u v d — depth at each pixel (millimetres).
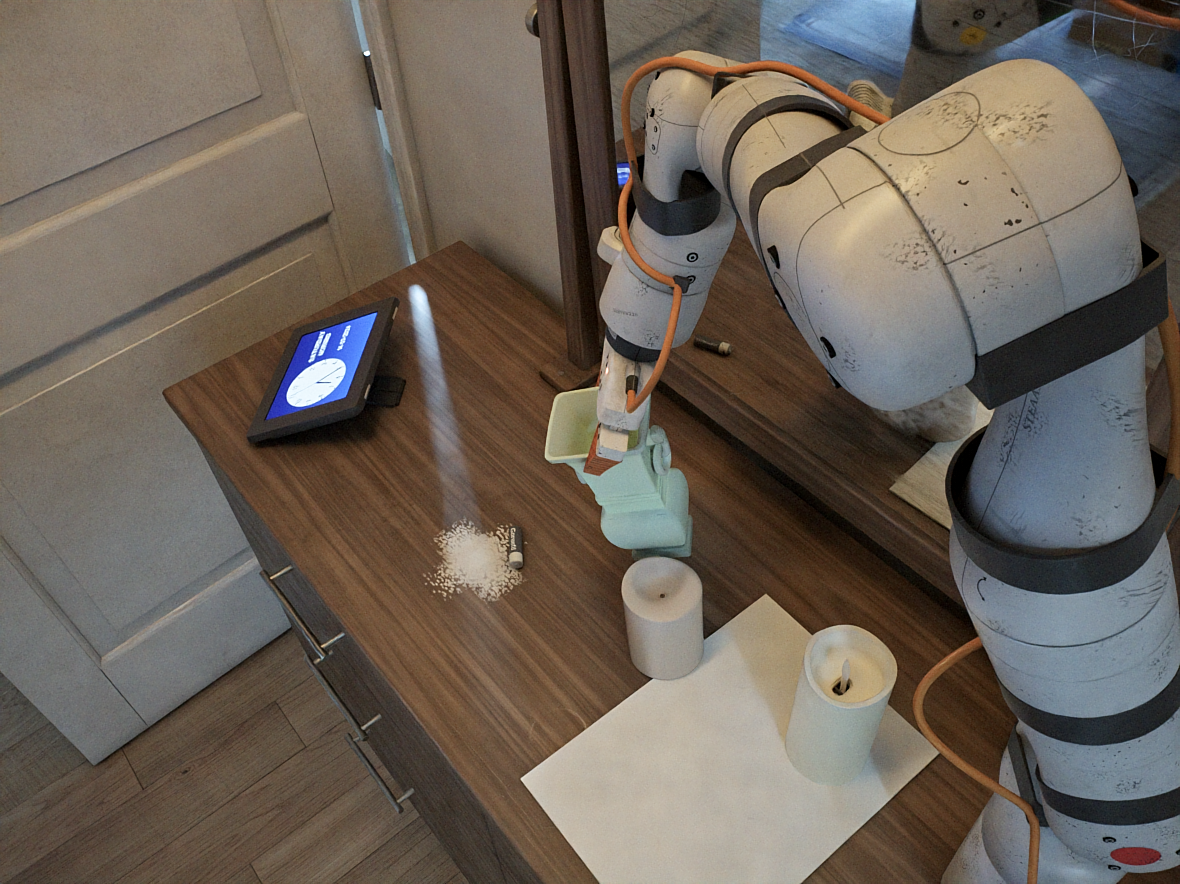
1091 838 554
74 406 1416
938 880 821
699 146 538
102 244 1317
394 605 1034
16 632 1550
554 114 993
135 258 1360
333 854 1708
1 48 1115
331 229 1575
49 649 1613
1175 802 514
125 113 1249
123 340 1421
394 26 1344
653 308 690
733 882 824
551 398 1235
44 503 1466
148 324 1437
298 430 1186
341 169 1518
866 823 856
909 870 827
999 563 409
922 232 293
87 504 1520
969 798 866
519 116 1207
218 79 1311
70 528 1521
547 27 926
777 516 1091
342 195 1545
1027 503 397
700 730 918
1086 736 472
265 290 1541
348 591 1049
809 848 840
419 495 1136
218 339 1528
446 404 1237
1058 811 550
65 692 1686
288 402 1202
